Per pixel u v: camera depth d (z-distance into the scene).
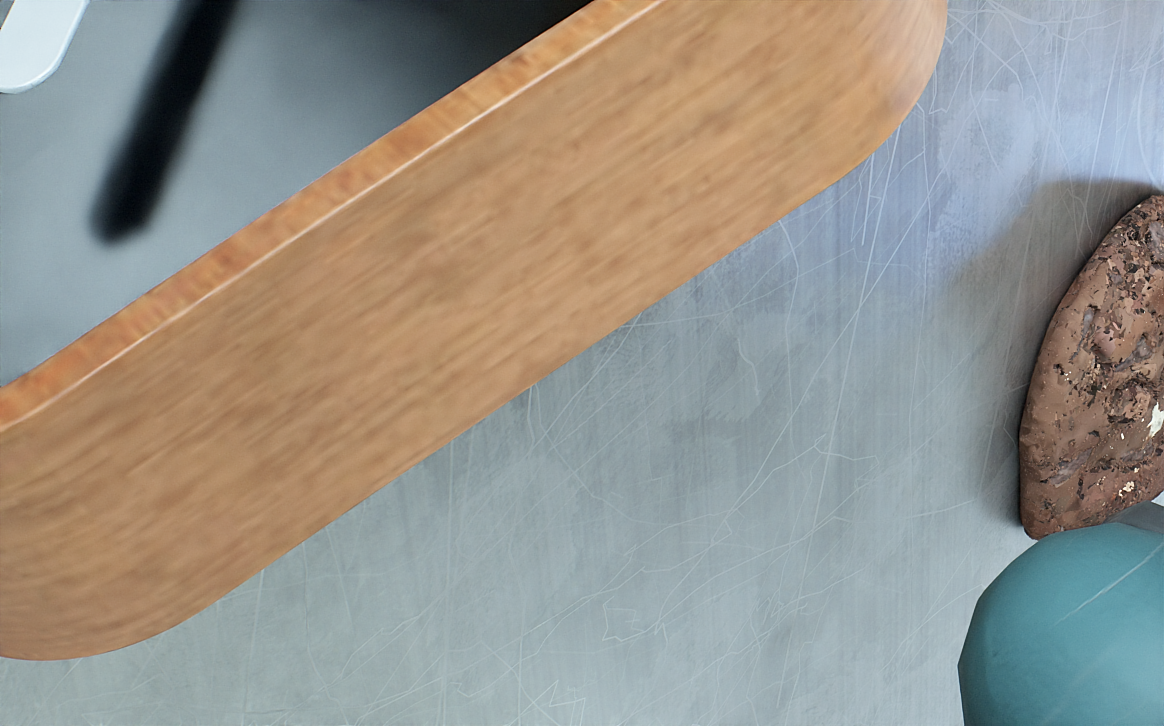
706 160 0.268
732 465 0.537
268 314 0.243
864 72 0.276
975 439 0.623
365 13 0.262
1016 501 0.653
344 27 0.261
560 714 0.518
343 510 0.265
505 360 0.267
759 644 0.574
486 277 0.258
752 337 0.526
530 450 0.478
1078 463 0.644
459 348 0.262
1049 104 0.591
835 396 0.561
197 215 0.249
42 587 0.249
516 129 0.249
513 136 0.249
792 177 0.277
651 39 0.253
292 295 0.243
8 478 0.236
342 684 0.456
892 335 0.572
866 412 0.575
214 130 0.255
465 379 0.265
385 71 0.256
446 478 0.460
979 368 0.611
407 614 0.464
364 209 0.243
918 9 0.283
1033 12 0.570
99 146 0.257
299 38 0.262
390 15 0.261
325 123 0.253
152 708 0.415
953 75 0.552
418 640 0.470
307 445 0.256
